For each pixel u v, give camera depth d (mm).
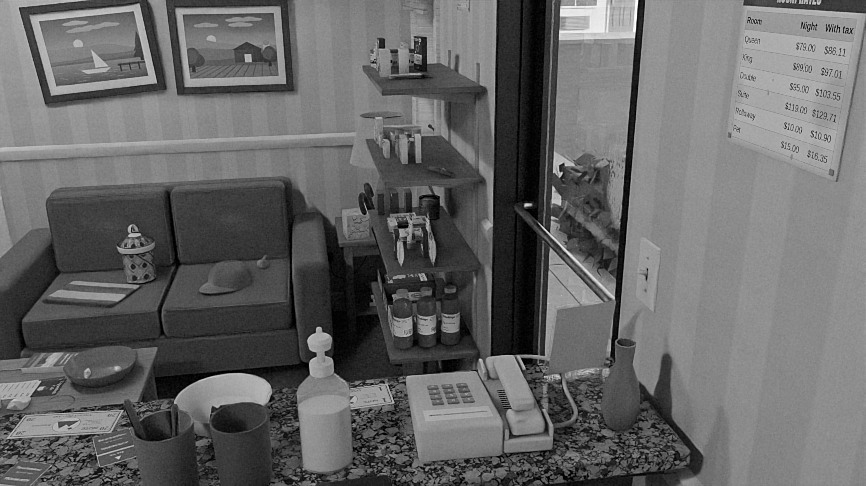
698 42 1063
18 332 3076
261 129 3749
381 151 2768
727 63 994
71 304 3184
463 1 2534
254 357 3267
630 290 1350
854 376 796
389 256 2567
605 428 1151
